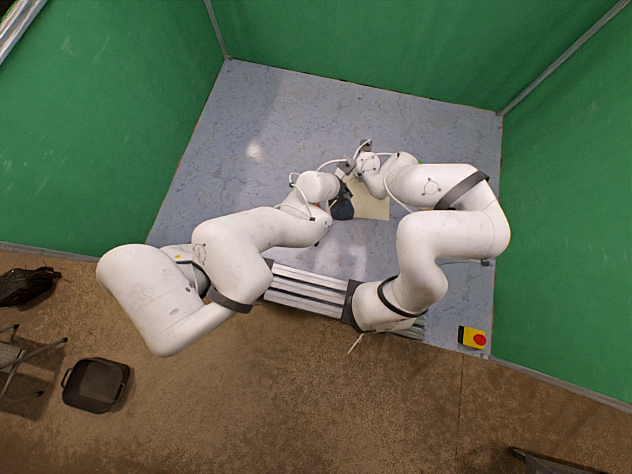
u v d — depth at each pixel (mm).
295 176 1027
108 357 1602
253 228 350
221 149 1058
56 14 520
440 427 1515
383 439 1497
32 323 1652
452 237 333
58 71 550
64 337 1631
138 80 750
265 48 1095
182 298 299
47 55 524
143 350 1615
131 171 805
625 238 557
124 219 825
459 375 1590
